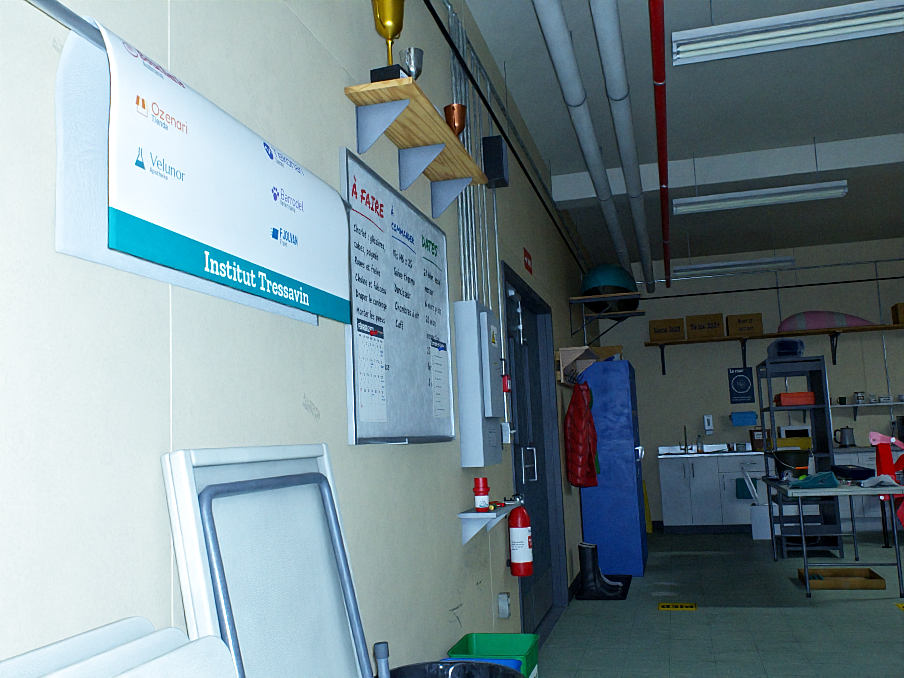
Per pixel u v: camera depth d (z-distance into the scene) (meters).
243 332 1.693
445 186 3.179
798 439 8.146
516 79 5.014
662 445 10.357
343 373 2.196
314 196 1.841
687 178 6.622
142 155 1.231
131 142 1.207
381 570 2.361
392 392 2.527
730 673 4.143
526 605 4.938
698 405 10.297
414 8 3.154
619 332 10.633
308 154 2.080
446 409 3.113
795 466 6.866
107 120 1.301
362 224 2.381
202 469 1.462
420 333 2.861
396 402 2.556
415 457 2.748
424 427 2.824
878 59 4.966
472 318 3.370
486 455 3.355
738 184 6.634
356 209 2.343
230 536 1.495
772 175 6.460
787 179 6.559
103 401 1.261
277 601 1.596
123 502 1.288
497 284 4.260
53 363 1.164
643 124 5.849
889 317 9.852
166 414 1.415
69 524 1.171
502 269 4.476
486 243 4.098
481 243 3.965
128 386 1.321
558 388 6.374
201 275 1.364
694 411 10.302
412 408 2.709
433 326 3.027
